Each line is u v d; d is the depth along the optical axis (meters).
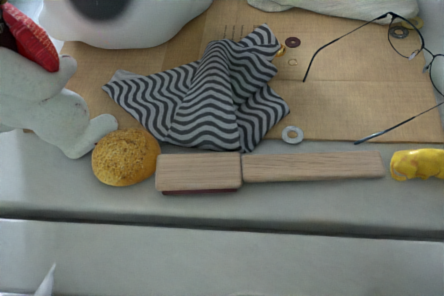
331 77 0.544
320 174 0.447
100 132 0.494
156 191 0.470
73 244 0.440
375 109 0.508
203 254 0.423
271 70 0.536
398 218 0.429
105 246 0.436
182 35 0.616
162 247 0.430
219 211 0.450
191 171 0.451
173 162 0.458
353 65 0.554
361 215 0.434
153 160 0.471
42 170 0.499
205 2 0.630
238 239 0.429
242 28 0.615
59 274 0.422
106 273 0.419
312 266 0.407
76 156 0.496
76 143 0.487
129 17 0.536
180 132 0.485
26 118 0.451
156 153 0.476
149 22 0.548
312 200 0.448
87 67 0.591
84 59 0.602
